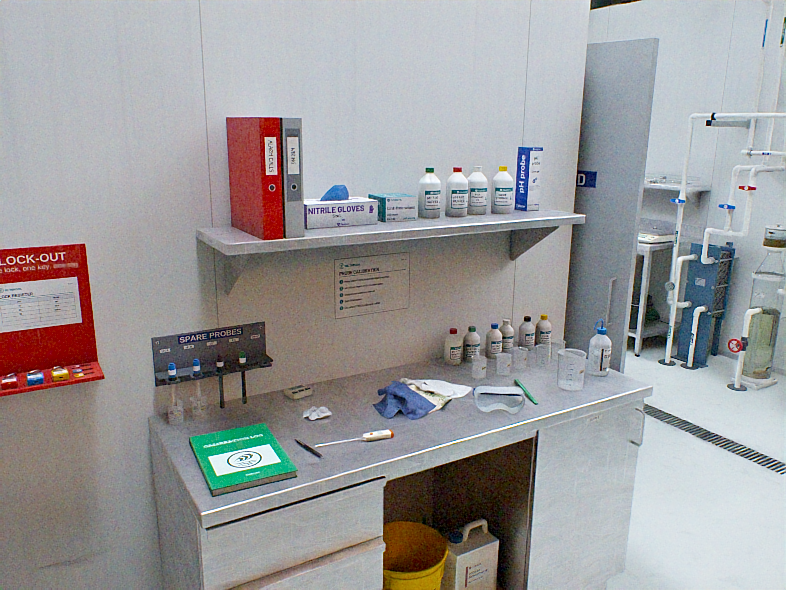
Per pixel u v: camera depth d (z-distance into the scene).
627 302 2.745
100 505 1.976
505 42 2.361
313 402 2.101
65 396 1.855
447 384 2.239
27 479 1.852
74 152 1.731
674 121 5.399
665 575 2.675
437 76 2.247
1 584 1.879
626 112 2.609
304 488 1.622
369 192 2.211
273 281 2.104
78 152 1.736
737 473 3.475
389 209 2.097
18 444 1.820
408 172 2.273
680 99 5.328
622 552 2.456
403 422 1.968
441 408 2.069
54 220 1.743
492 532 2.343
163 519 1.964
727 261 4.929
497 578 2.351
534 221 2.222
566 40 2.504
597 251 2.804
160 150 1.840
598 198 2.760
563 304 2.817
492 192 2.341
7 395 1.660
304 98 2.022
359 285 2.270
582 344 2.934
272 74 1.955
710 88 5.097
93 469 1.941
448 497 2.568
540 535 2.185
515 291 2.656
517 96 2.443
